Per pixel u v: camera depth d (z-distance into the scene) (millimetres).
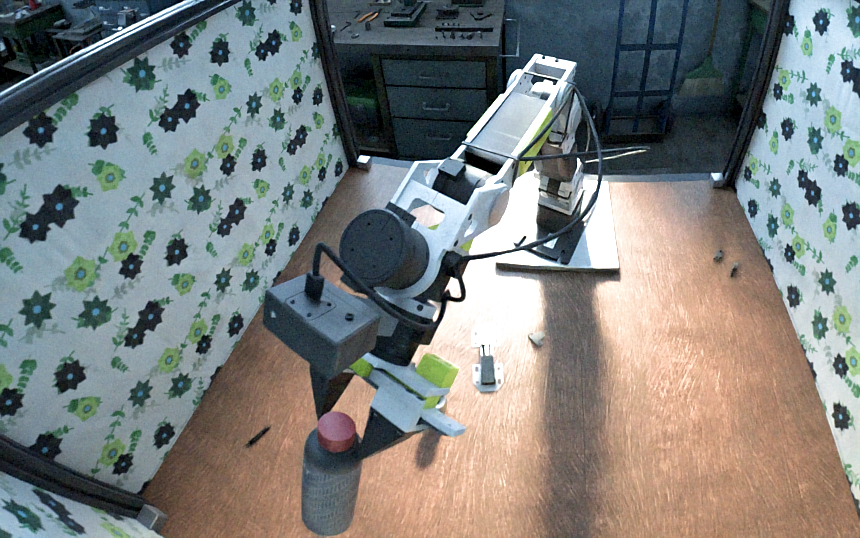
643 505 234
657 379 407
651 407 367
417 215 808
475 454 337
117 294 304
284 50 724
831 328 330
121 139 363
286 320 180
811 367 333
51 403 165
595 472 292
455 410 403
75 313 242
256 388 408
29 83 250
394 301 278
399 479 300
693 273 580
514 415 391
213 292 463
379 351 249
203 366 395
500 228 762
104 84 349
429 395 216
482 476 305
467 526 239
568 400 403
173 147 445
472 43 1422
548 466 311
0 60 2591
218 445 303
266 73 667
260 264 587
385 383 227
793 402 297
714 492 222
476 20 1637
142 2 1979
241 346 476
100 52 326
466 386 441
